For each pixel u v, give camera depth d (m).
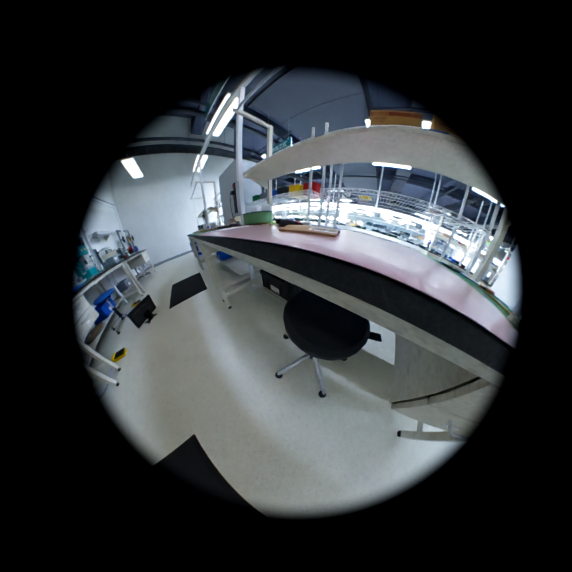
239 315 0.938
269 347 0.718
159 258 2.249
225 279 1.466
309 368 0.609
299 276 0.144
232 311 0.970
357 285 0.070
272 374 0.567
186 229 2.696
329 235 0.164
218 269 1.765
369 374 0.545
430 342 0.063
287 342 0.761
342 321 0.331
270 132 0.418
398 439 0.190
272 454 0.218
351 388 0.490
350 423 0.331
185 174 1.663
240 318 0.911
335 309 0.376
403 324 0.080
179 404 0.286
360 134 0.156
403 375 0.191
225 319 0.882
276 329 0.849
